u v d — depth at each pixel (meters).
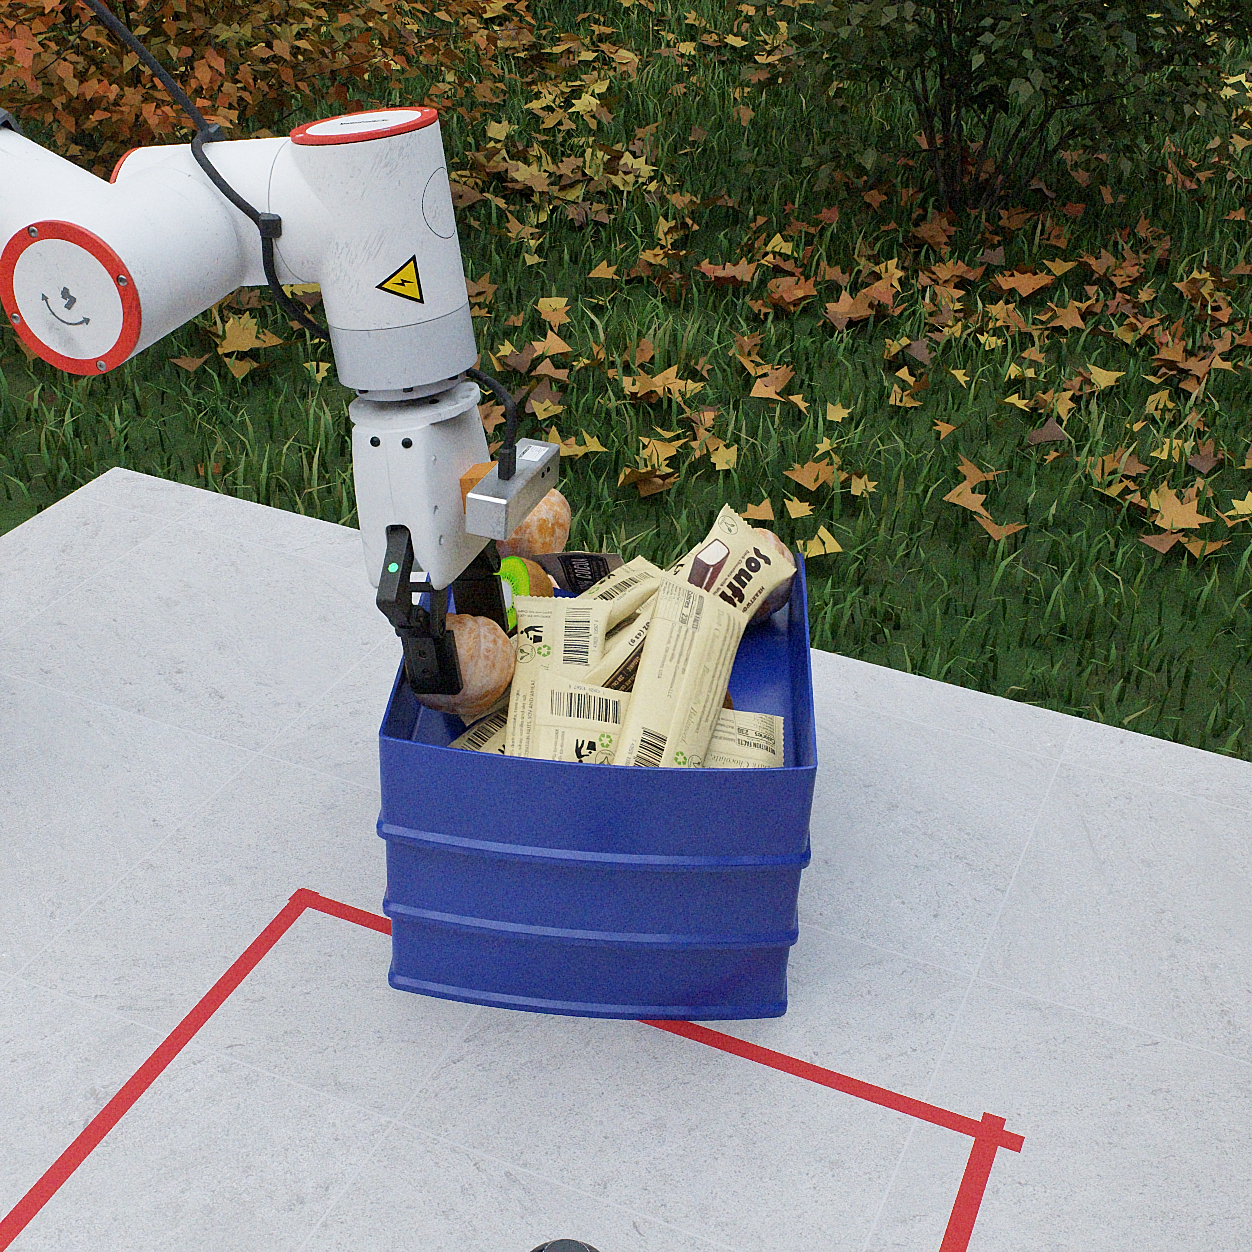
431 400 1.004
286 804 1.296
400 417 0.988
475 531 0.992
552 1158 1.024
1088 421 3.628
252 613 1.522
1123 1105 1.081
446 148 5.010
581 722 1.049
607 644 1.121
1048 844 1.299
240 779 1.319
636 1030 1.116
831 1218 0.996
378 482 0.992
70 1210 0.976
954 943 1.201
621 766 0.999
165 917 1.185
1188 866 1.285
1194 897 1.255
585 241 4.412
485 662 1.065
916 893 1.244
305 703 1.409
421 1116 1.046
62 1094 1.047
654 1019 1.123
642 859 1.029
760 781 1.006
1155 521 3.241
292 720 1.388
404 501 0.992
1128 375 3.882
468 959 1.114
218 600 1.538
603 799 1.010
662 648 1.064
